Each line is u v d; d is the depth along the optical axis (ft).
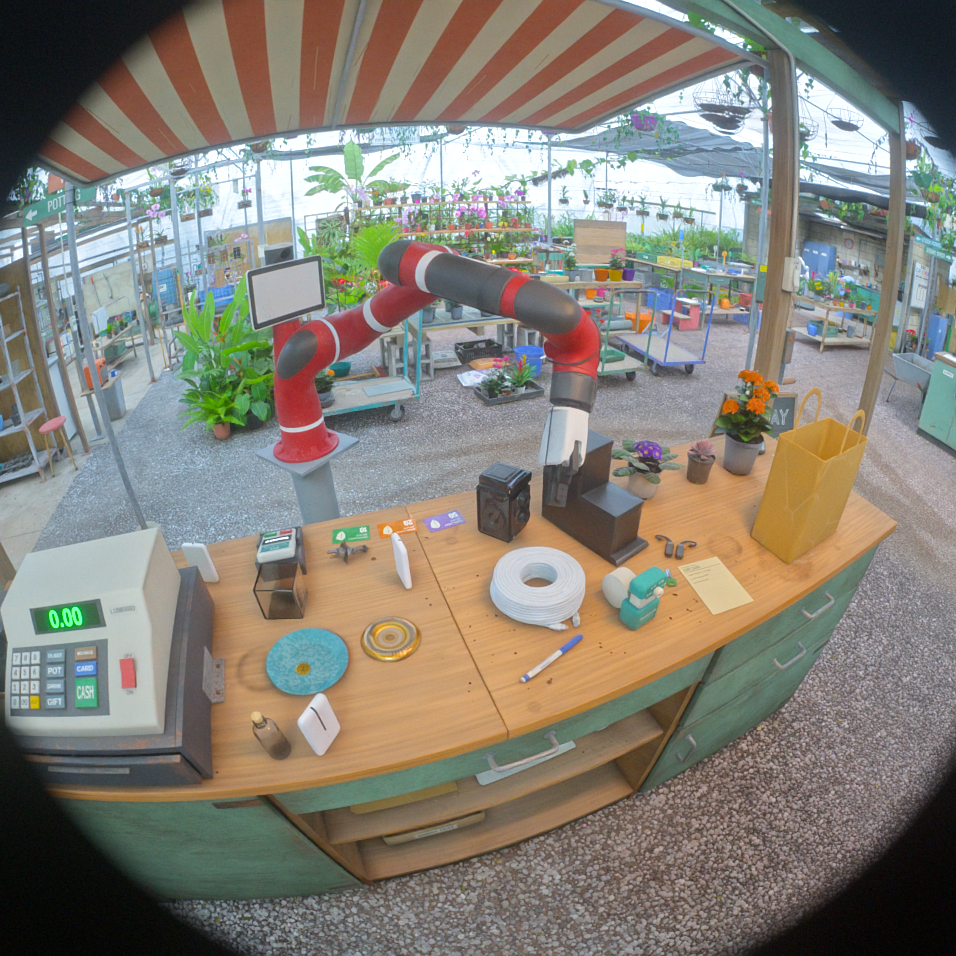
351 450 11.118
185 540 8.043
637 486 3.774
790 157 3.541
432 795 2.987
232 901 2.810
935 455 10.755
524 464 10.488
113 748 1.420
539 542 3.408
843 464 2.828
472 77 4.292
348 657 2.505
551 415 2.942
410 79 4.223
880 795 3.375
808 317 28.074
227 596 2.853
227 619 2.675
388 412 12.155
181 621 2.190
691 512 3.671
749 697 3.718
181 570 2.548
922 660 4.945
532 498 3.888
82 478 9.987
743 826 3.627
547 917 3.051
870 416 6.261
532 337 15.721
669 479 4.106
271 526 8.521
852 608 6.230
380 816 2.821
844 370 17.585
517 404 13.311
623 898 3.162
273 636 2.595
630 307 25.335
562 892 3.288
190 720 1.746
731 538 3.361
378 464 10.540
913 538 7.537
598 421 12.358
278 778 1.794
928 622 5.558
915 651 5.133
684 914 2.868
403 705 2.246
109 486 9.678
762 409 3.722
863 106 3.566
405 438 11.607
